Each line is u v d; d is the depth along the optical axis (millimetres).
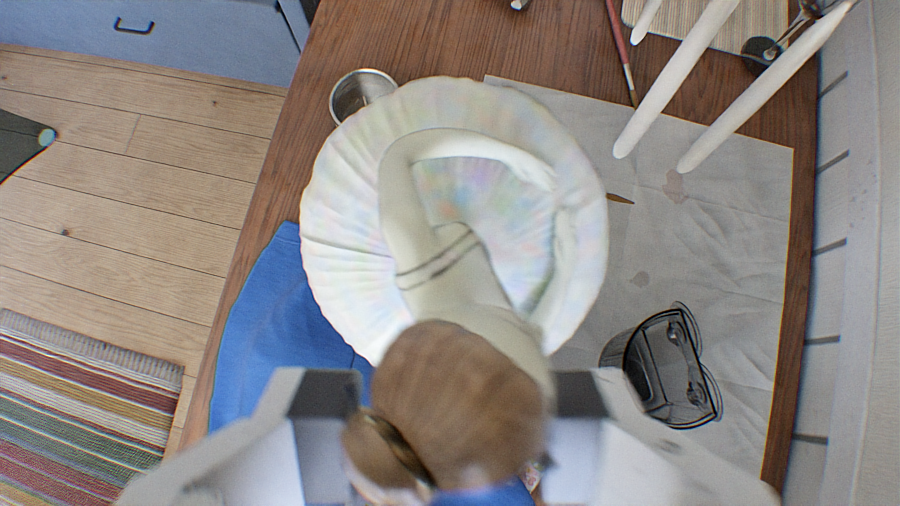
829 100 549
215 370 499
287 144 550
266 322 443
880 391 388
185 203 1465
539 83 562
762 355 496
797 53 273
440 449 67
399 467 68
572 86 561
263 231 530
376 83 533
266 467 77
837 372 442
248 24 1155
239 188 1472
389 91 536
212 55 1331
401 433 70
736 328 502
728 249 520
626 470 78
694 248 520
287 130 553
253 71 1374
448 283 114
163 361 1368
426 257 115
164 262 1428
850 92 501
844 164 504
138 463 1304
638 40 471
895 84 436
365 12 584
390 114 182
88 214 1462
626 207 530
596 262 190
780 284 511
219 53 1313
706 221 526
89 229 1452
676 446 72
